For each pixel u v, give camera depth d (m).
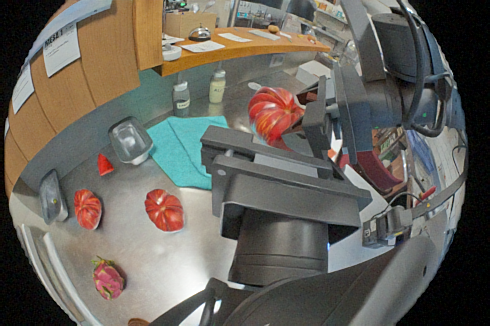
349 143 0.116
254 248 0.070
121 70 0.263
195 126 0.558
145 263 0.289
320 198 0.080
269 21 3.859
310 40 1.013
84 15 0.103
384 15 0.052
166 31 0.484
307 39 1.063
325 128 0.104
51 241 0.215
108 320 0.148
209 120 0.588
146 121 0.536
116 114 0.414
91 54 0.181
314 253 0.062
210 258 0.333
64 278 0.165
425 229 0.428
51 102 0.158
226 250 0.351
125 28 0.199
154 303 0.234
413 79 0.058
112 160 0.420
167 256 0.314
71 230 0.261
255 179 0.086
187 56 0.372
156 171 0.435
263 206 0.074
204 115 0.603
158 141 0.493
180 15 0.394
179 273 0.296
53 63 0.113
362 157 0.969
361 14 0.063
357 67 5.440
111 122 0.416
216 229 0.378
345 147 0.131
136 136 0.471
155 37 0.256
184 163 0.466
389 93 0.088
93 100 0.253
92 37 0.157
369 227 0.399
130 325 0.152
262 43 0.572
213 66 0.593
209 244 0.353
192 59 0.391
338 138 0.159
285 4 3.505
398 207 0.299
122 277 0.249
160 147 0.481
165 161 0.457
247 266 0.064
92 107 0.259
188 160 0.474
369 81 0.101
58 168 0.308
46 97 0.140
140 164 0.436
